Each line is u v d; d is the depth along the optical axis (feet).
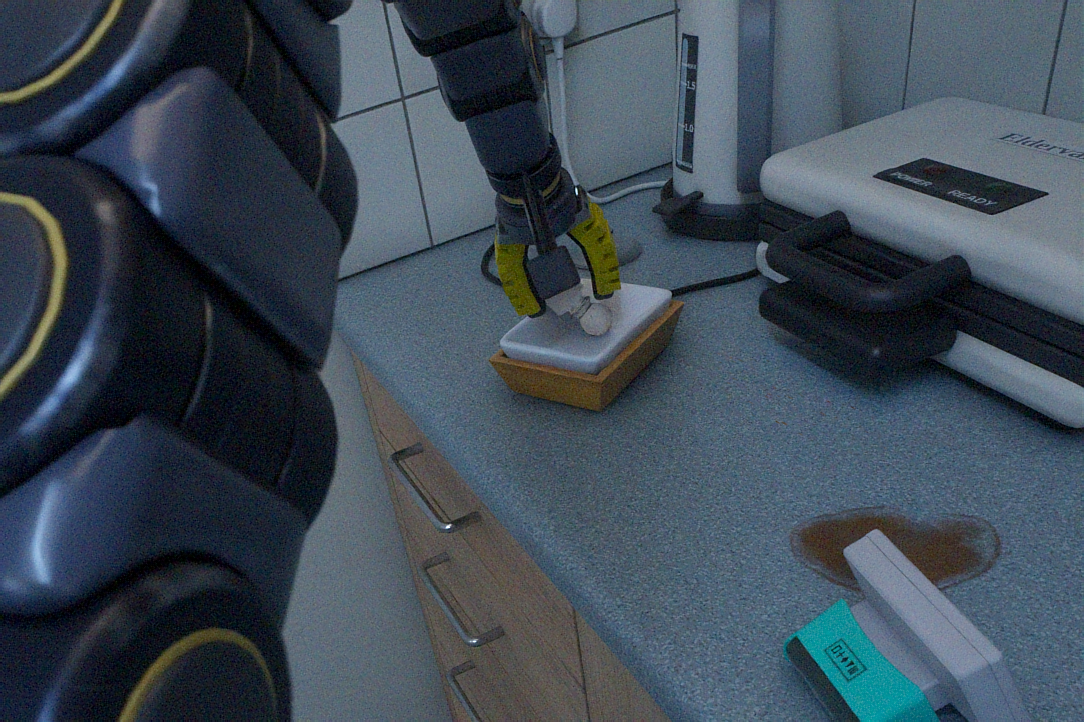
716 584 1.719
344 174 0.628
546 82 3.102
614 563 1.817
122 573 0.414
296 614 3.905
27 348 0.412
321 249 0.578
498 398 2.385
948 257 1.878
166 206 0.450
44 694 0.375
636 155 3.356
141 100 0.464
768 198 2.375
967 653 1.252
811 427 2.031
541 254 1.709
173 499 0.440
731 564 1.752
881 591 1.384
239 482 0.488
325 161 0.602
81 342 0.405
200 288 0.481
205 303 0.477
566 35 3.008
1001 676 1.251
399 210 3.133
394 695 4.375
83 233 0.425
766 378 2.214
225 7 0.500
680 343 2.418
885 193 2.038
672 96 3.289
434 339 2.712
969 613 1.552
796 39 2.519
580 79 3.132
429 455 2.830
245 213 0.498
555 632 2.308
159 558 0.440
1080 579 1.562
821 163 2.224
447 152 3.091
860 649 1.406
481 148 1.783
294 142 0.565
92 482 0.407
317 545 3.761
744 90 2.406
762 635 1.603
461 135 3.079
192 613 0.435
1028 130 2.134
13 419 0.406
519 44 1.590
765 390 2.176
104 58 0.464
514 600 2.559
